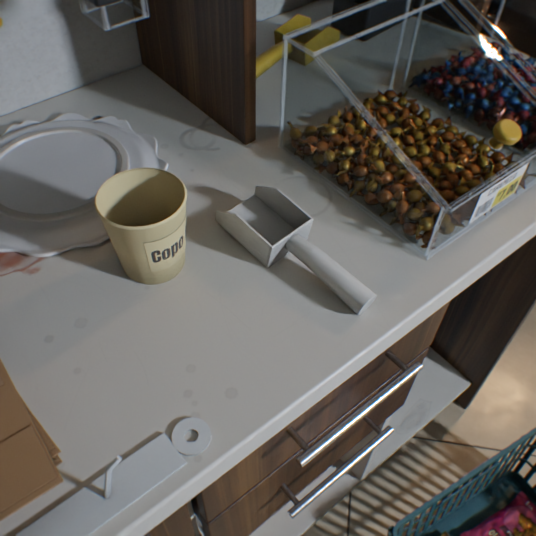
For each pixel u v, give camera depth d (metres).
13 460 0.417
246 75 0.654
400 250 0.611
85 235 0.610
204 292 0.570
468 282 0.609
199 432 0.469
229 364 0.516
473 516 1.286
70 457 0.457
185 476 0.448
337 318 0.551
